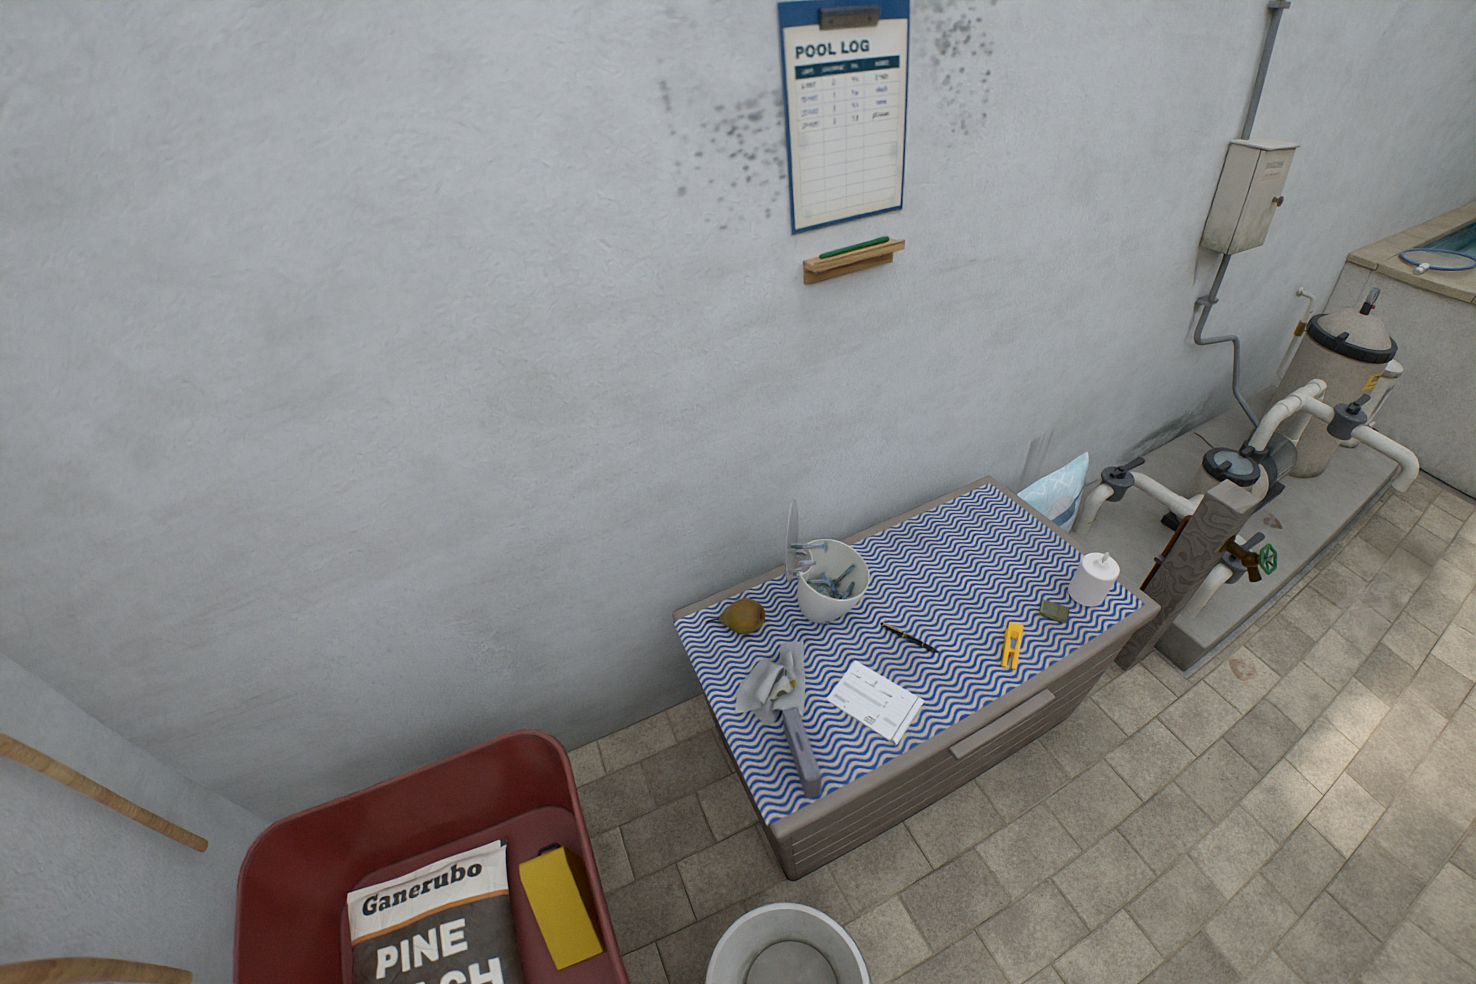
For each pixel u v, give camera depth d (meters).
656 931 1.136
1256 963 0.837
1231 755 1.199
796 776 0.875
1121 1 0.791
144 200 0.478
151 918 0.713
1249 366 1.923
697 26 0.618
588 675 1.328
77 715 0.763
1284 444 1.506
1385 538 1.568
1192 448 1.909
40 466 0.559
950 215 0.942
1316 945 0.818
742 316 0.902
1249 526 1.582
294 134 0.518
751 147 0.739
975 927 1.053
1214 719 1.280
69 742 0.721
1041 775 1.276
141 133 0.441
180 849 0.871
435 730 1.223
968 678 0.963
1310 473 1.673
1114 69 0.875
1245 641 1.431
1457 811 0.915
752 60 0.667
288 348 0.647
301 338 0.648
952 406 1.271
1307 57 1.042
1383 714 1.140
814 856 1.062
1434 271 1.590
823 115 0.744
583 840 0.769
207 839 0.959
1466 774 0.963
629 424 0.941
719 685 1.027
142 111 0.430
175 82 0.431
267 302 0.605
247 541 0.769
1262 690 1.304
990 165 0.908
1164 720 1.312
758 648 1.080
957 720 0.906
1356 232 1.729
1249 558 1.026
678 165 0.717
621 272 0.777
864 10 0.664
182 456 0.656
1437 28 1.192
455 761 0.898
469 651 1.111
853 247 0.883
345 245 0.610
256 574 0.807
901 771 0.860
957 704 0.928
